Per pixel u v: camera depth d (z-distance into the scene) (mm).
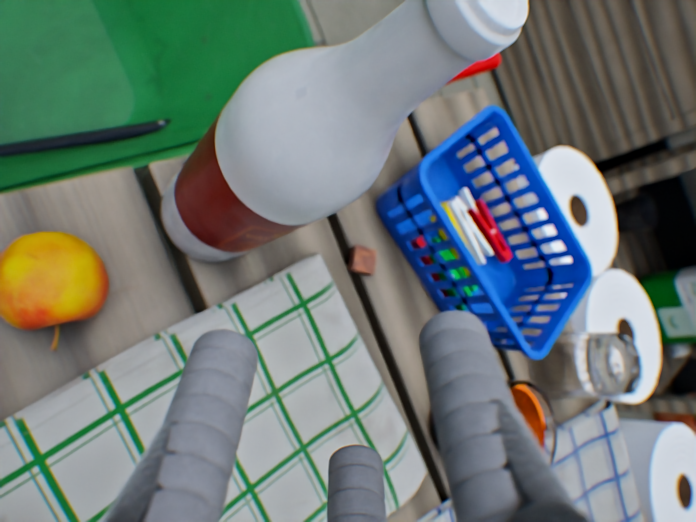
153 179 375
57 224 331
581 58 1599
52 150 683
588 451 582
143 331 348
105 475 314
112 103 758
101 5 770
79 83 737
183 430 82
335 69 200
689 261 1951
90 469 310
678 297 1683
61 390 314
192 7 732
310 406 401
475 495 69
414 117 538
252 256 404
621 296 766
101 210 348
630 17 1461
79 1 759
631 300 780
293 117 213
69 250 283
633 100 1526
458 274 517
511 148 494
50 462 299
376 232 479
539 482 67
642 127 1532
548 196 499
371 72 187
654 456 735
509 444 73
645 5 1424
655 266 1912
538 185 499
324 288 408
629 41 1483
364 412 412
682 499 782
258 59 708
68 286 276
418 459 443
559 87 1681
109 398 322
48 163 590
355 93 196
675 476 757
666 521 723
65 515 300
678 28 1384
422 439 472
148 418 333
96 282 290
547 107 1735
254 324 386
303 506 383
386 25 179
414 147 528
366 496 114
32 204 326
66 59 733
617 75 1537
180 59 758
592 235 752
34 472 294
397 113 200
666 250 2001
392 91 188
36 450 297
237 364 96
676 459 767
